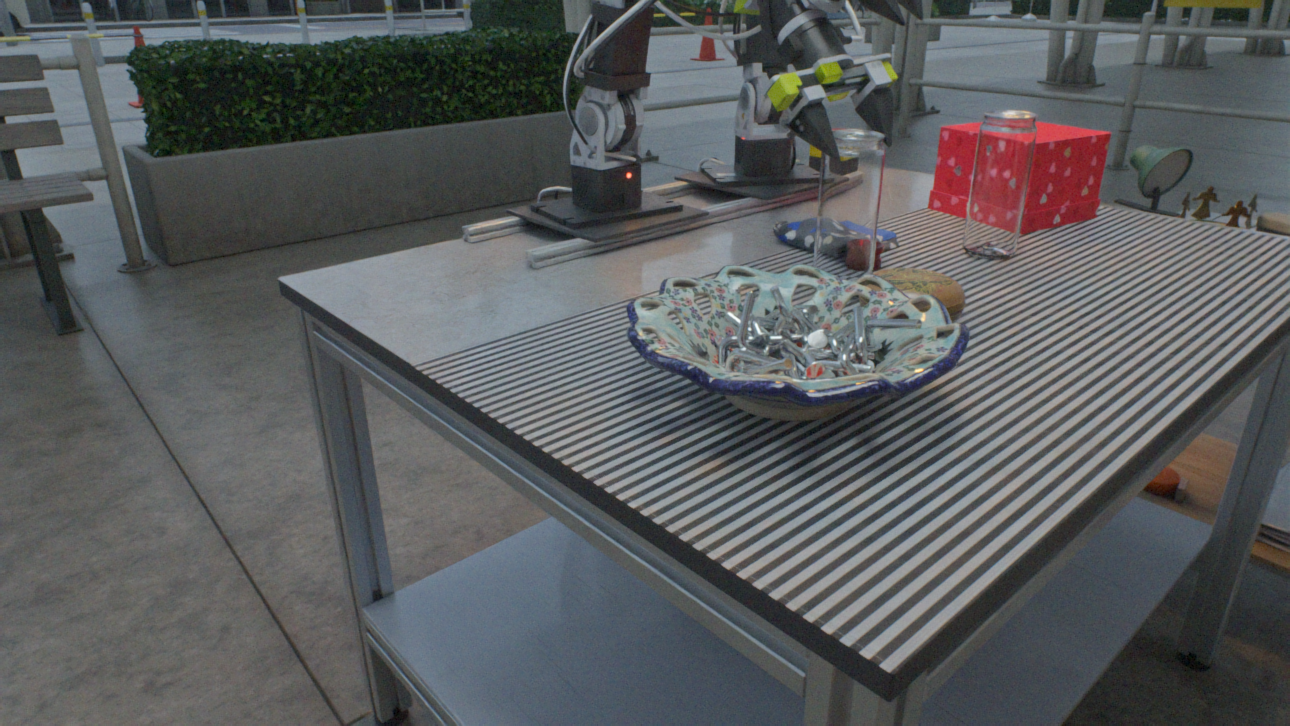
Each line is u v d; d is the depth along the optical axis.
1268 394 1.184
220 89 3.343
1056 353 0.799
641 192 1.182
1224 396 0.835
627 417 0.683
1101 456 0.626
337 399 1.045
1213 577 1.318
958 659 0.523
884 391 0.578
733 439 0.650
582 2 4.826
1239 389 0.868
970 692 1.023
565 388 0.732
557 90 4.309
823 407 0.671
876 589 0.490
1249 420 1.211
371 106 3.756
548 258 1.050
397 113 3.842
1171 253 1.092
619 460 0.621
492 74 4.081
